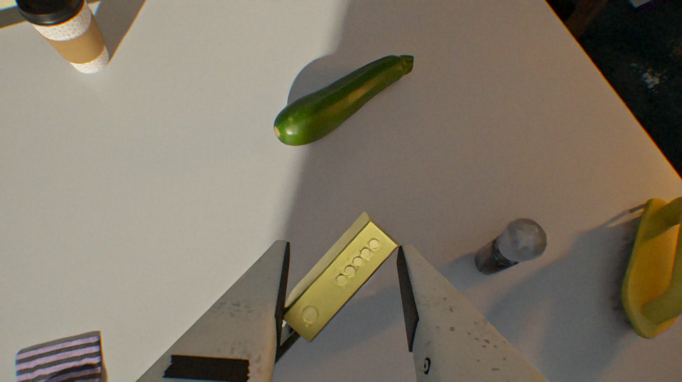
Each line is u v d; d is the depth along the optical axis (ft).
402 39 2.021
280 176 1.728
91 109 1.756
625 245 1.739
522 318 1.616
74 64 1.746
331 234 1.663
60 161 1.668
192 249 1.596
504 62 2.028
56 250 1.551
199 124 1.776
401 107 1.891
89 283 1.522
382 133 1.837
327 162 1.767
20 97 1.747
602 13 5.720
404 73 1.895
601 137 1.930
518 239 1.367
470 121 1.897
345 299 0.502
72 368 1.414
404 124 1.862
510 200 1.781
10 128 1.697
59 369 1.411
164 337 1.483
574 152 1.890
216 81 1.854
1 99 1.736
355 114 1.858
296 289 0.550
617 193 1.838
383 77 1.806
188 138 1.750
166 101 1.799
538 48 2.077
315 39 1.977
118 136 1.726
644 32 5.671
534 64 2.040
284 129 1.628
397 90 1.920
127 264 1.556
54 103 1.751
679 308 1.440
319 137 1.703
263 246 1.624
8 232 1.558
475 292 1.635
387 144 1.821
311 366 1.493
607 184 1.849
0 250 1.533
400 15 2.071
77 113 1.744
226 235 1.626
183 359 0.393
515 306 1.629
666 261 1.615
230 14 1.984
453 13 2.105
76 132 1.715
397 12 2.076
